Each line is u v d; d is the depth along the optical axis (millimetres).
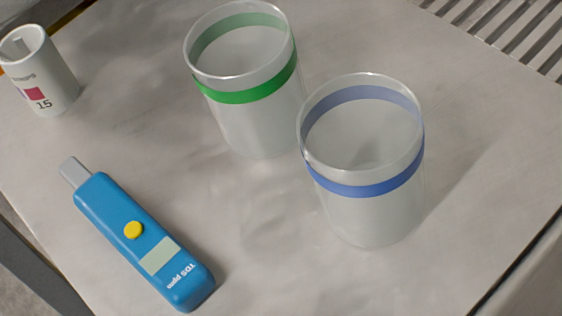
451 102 450
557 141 416
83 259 438
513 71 455
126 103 511
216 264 416
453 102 450
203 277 390
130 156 480
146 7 572
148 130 490
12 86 552
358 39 500
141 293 415
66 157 492
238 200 440
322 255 405
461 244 390
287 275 402
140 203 454
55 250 446
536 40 466
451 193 411
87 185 444
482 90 451
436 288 378
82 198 439
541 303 451
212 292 406
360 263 397
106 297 418
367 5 519
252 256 414
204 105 493
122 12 575
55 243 450
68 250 444
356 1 524
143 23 561
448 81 461
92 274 430
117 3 584
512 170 411
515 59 460
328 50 499
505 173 411
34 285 846
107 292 420
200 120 486
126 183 467
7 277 1539
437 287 379
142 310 408
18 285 1520
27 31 497
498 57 464
